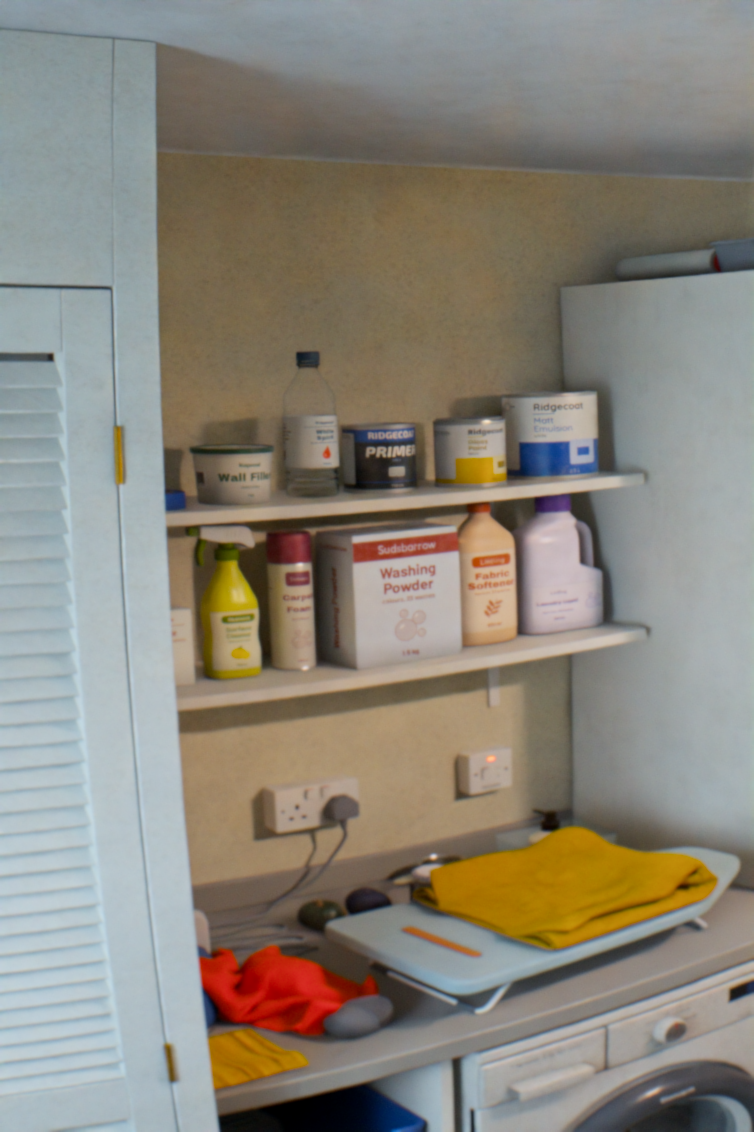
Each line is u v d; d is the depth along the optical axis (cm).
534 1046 157.4
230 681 198.2
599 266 267.8
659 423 237.0
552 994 165.1
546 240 262.6
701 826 214.6
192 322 224.2
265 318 230.9
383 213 246.1
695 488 228.4
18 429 136.1
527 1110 154.5
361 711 224.4
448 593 217.5
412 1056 147.6
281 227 235.6
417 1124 150.7
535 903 181.7
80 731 132.0
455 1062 156.5
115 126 147.2
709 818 213.6
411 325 244.6
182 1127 122.9
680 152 249.1
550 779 240.2
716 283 230.3
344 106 193.9
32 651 131.1
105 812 130.3
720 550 222.1
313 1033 153.4
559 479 231.4
